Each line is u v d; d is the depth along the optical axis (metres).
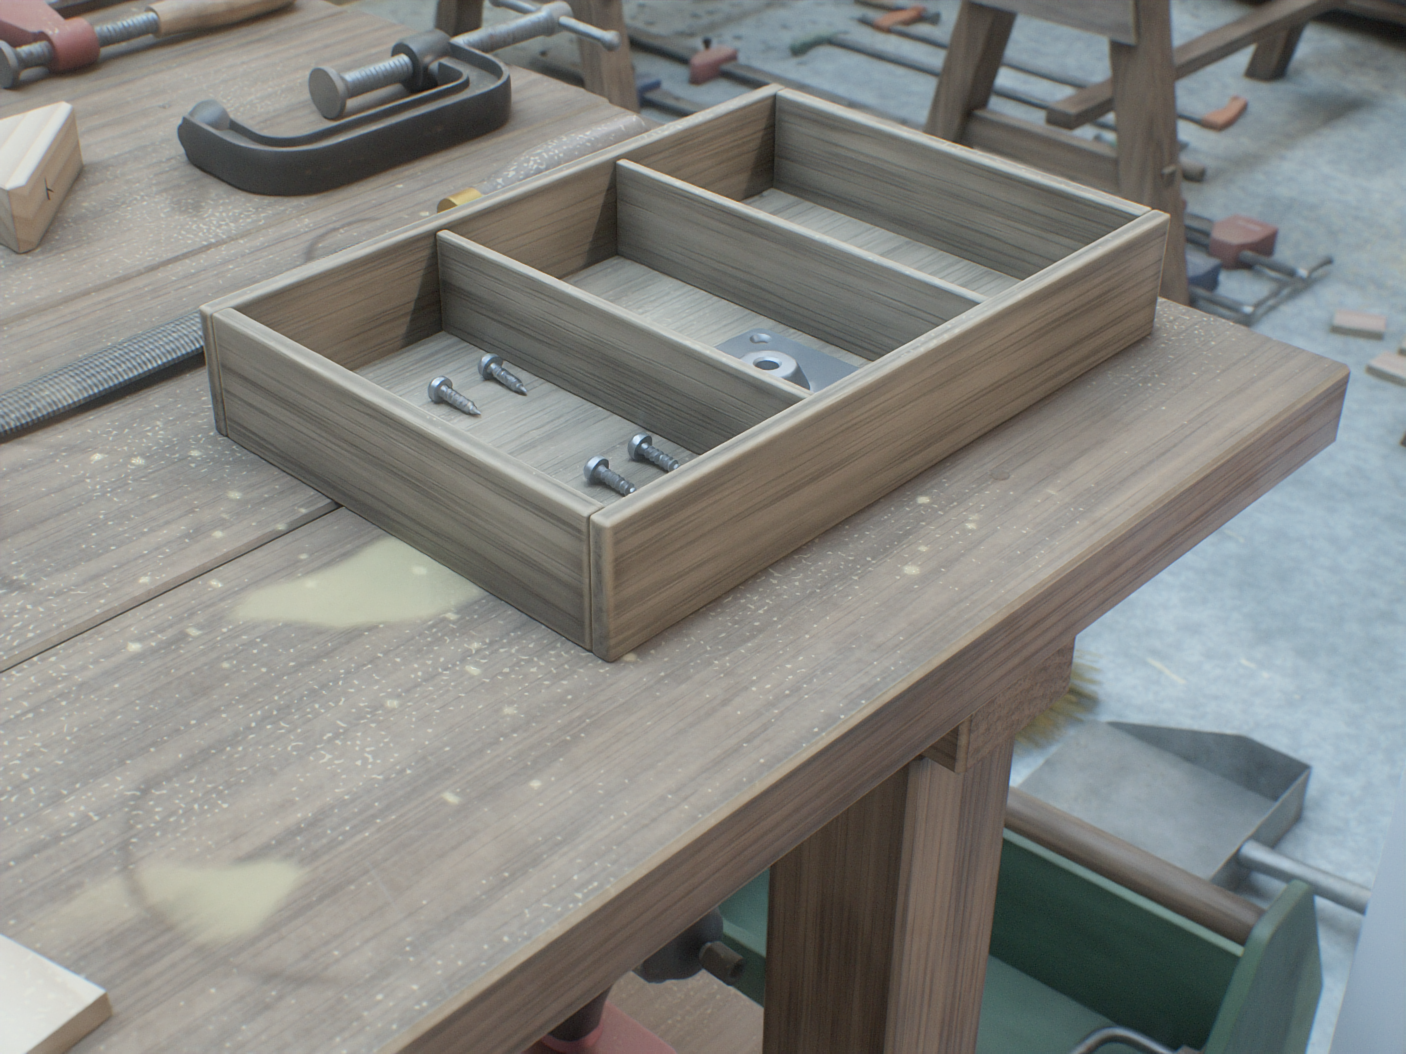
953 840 0.770
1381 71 3.156
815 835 0.781
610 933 0.517
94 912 0.503
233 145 0.873
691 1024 1.147
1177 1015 1.410
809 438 0.623
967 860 0.787
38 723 0.567
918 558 0.640
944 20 3.355
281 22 1.074
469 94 0.926
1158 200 2.275
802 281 0.747
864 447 0.649
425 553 0.639
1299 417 0.731
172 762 0.553
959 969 0.824
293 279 0.696
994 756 0.768
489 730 0.565
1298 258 2.574
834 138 0.838
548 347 0.716
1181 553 0.699
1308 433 0.744
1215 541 2.013
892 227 0.835
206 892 0.509
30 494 0.670
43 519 0.657
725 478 0.598
